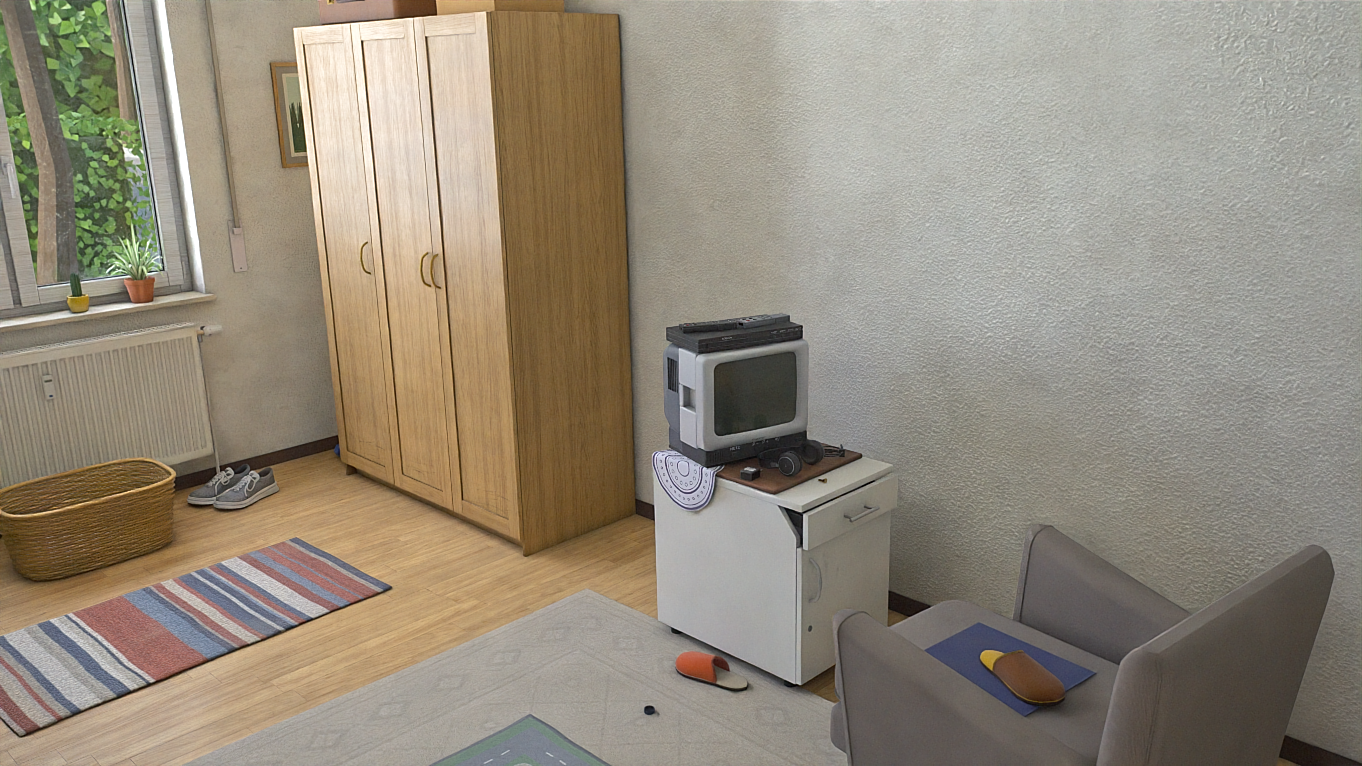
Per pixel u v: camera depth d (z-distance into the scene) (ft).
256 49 16.154
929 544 11.769
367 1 14.167
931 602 11.905
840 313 11.986
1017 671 8.057
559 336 13.605
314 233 17.252
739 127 12.469
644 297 14.159
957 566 11.572
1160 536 9.959
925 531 11.771
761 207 12.475
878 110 11.138
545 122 12.906
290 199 16.889
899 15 10.759
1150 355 9.691
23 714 10.658
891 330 11.559
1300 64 8.450
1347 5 8.169
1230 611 6.652
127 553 14.035
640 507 15.025
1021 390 10.637
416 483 15.273
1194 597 9.855
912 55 10.745
